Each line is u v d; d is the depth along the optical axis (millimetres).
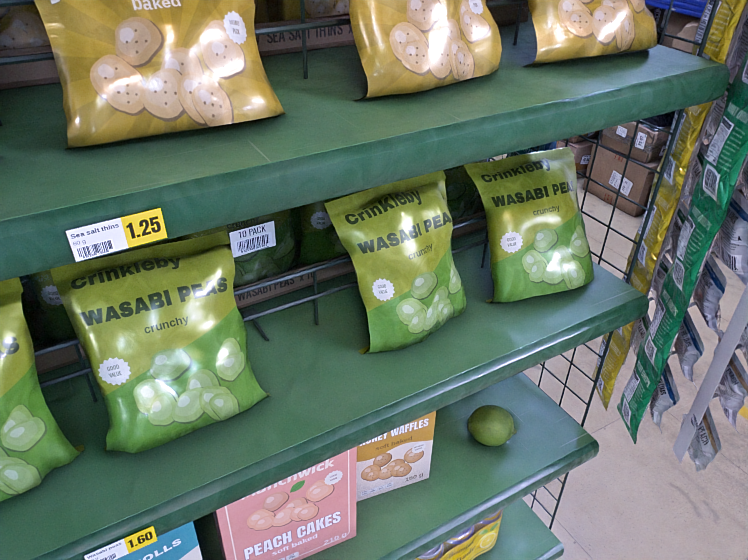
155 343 576
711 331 2388
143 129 441
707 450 837
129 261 603
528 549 1144
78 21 419
